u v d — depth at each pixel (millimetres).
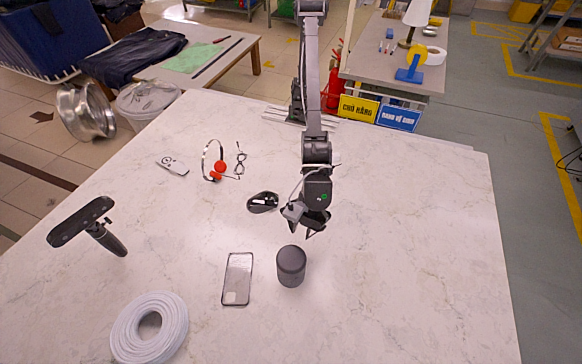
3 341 652
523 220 1838
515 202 1936
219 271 764
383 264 778
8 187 2028
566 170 2138
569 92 2871
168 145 1108
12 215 1866
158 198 932
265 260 786
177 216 884
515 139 2380
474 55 3429
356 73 1564
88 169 2148
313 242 823
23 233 1775
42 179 2079
